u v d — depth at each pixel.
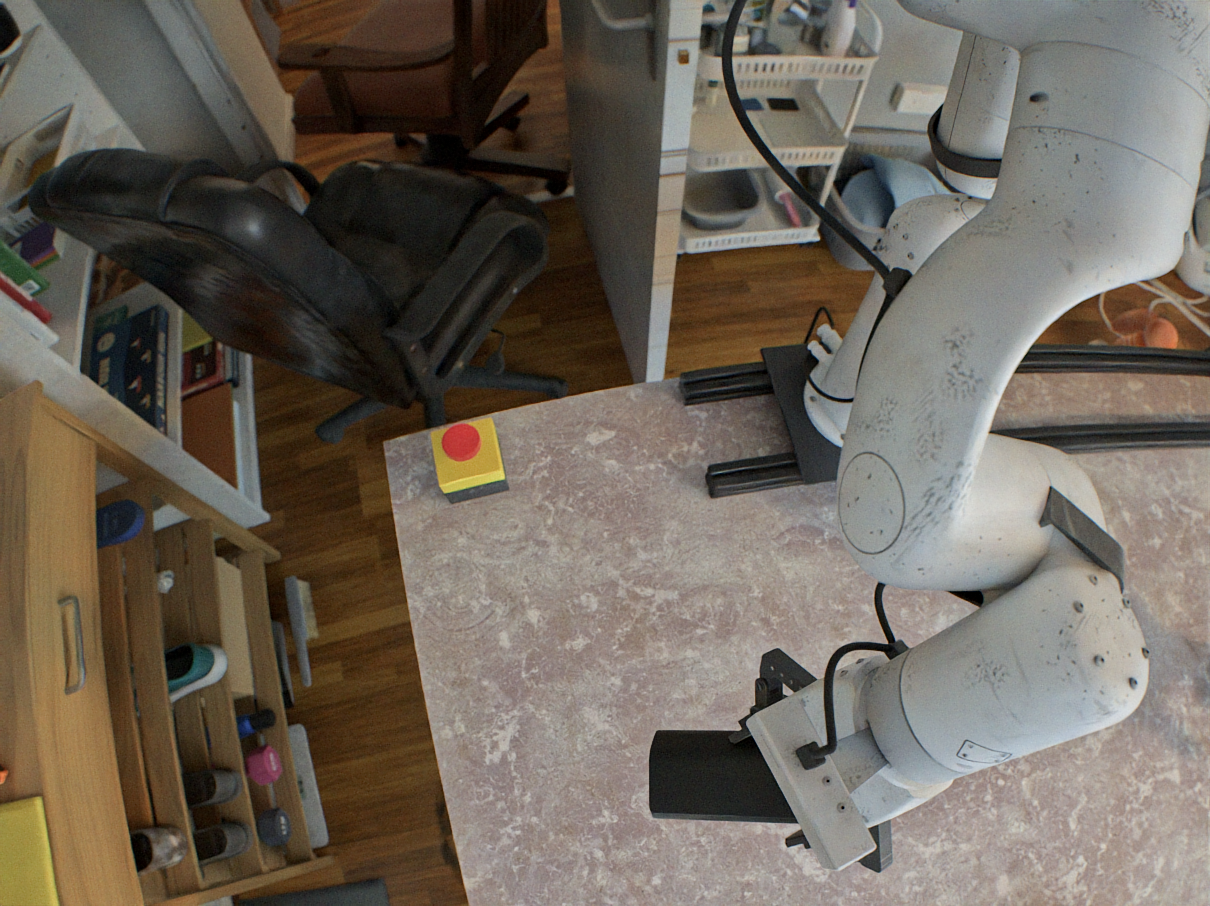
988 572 0.265
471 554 0.728
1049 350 0.699
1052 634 0.241
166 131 0.982
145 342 1.143
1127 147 0.149
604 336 1.602
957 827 0.712
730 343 1.598
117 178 0.508
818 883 0.712
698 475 0.728
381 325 0.869
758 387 0.709
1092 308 1.594
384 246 1.096
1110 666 0.237
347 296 0.764
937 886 0.710
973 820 0.712
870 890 0.711
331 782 1.572
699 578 0.724
